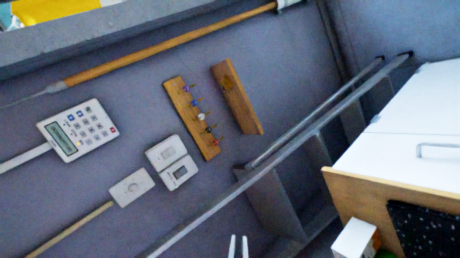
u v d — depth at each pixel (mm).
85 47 548
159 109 692
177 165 688
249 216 882
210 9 757
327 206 920
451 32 839
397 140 545
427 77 777
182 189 733
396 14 939
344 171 533
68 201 569
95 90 600
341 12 1103
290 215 735
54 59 527
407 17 916
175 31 718
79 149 560
